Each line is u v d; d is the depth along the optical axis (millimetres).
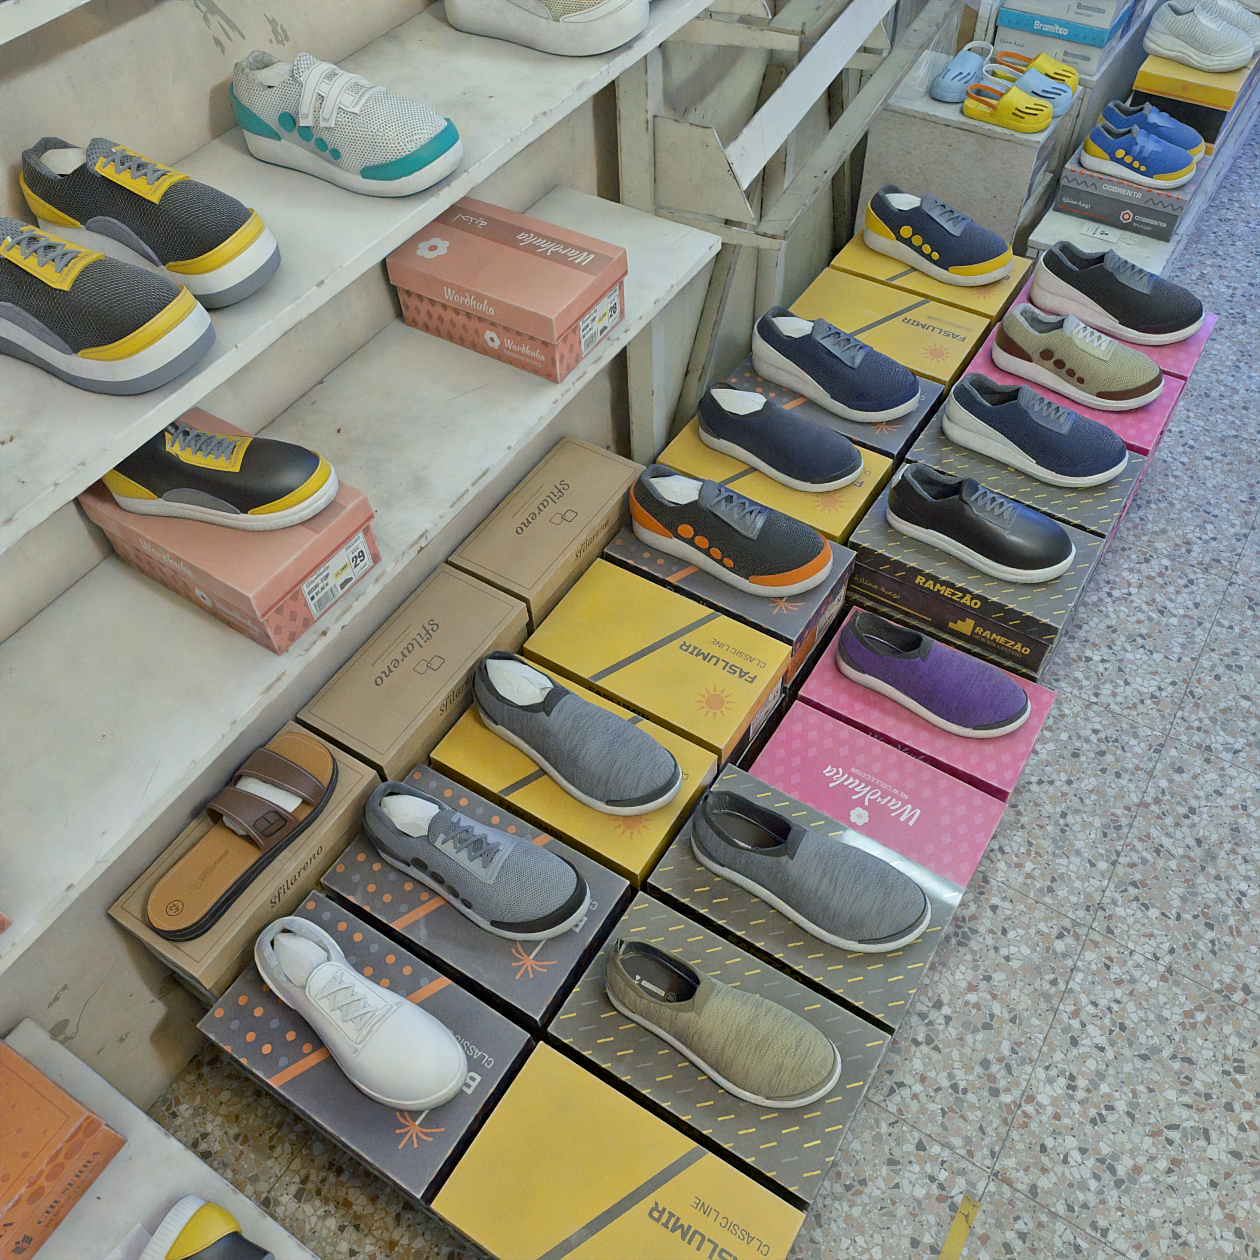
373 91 869
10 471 707
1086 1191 1418
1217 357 2422
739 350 2170
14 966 1183
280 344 1135
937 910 1284
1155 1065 1510
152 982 1409
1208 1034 1533
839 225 2468
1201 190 2332
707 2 1123
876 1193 1426
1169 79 2193
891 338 1939
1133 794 1768
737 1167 1184
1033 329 1800
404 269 1186
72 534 1012
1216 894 1659
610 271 1174
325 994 1143
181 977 1424
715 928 1302
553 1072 1188
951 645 1683
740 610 1572
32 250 712
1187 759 1803
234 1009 1244
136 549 998
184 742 920
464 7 1049
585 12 999
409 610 1518
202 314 746
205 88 937
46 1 684
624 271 1201
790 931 1275
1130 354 1765
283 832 1279
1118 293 1871
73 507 1000
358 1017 1139
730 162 1369
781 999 1227
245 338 785
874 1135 1469
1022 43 2258
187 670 966
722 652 1527
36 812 883
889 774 1535
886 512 1663
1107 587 2033
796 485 1708
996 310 1978
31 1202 1016
